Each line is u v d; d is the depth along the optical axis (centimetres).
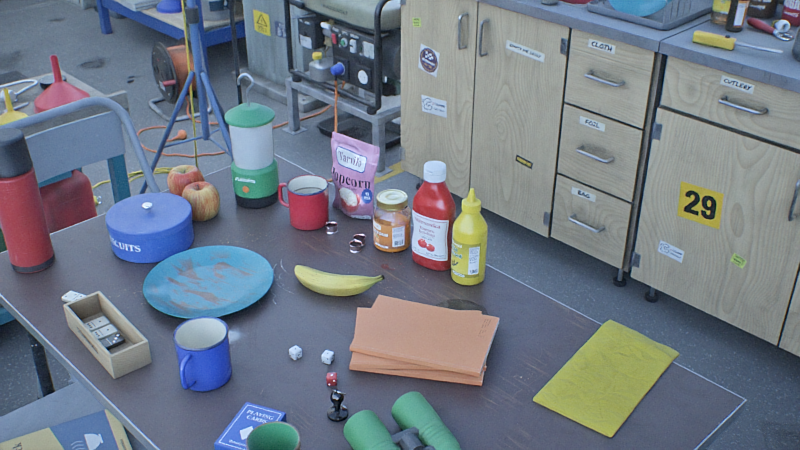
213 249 169.6
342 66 349.2
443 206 159.4
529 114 283.2
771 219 235.5
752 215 239.1
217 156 368.6
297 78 373.8
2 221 160.1
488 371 141.9
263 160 181.5
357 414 125.4
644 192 261.9
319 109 410.6
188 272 165.0
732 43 231.0
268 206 187.1
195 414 133.1
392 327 145.6
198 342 141.6
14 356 257.2
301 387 138.4
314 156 369.0
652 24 246.8
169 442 128.2
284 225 180.5
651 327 270.4
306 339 148.7
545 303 157.8
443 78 305.4
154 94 425.0
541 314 155.0
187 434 129.6
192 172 186.2
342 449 127.1
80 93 254.8
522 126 287.2
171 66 388.2
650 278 271.8
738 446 227.8
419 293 160.3
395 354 139.8
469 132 305.7
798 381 249.4
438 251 163.9
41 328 150.9
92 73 448.0
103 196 338.9
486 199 311.6
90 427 165.6
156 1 460.0
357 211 180.8
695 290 261.4
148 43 486.6
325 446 127.6
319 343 147.8
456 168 317.0
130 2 455.8
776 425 234.4
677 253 261.2
